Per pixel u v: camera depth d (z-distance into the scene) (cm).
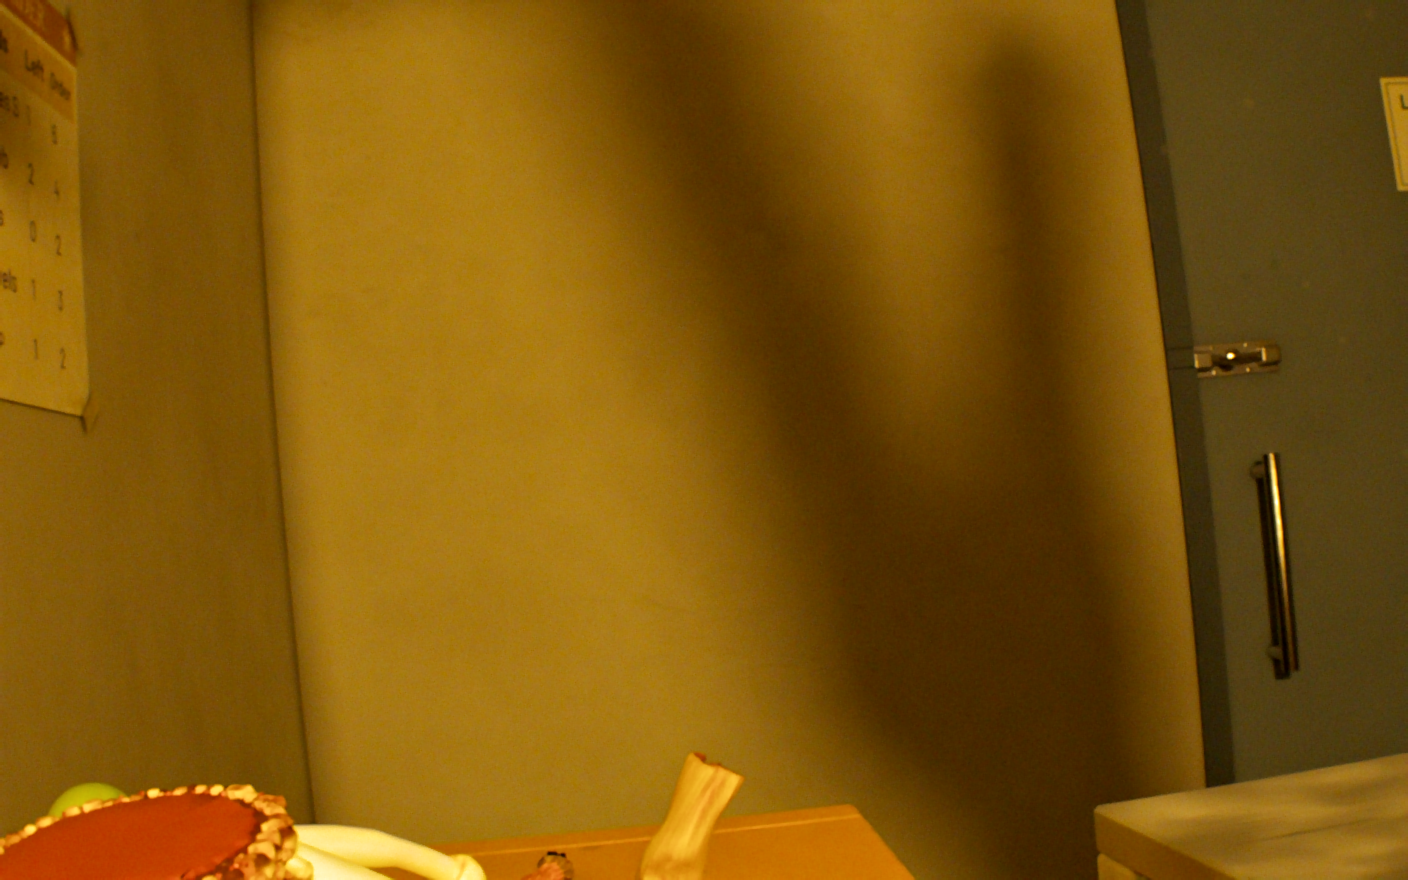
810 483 174.4
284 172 174.3
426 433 173.1
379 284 173.9
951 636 173.9
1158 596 175.1
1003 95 178.0
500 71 175.9
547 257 174.8
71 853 19.7
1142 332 176.9
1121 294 177.1
